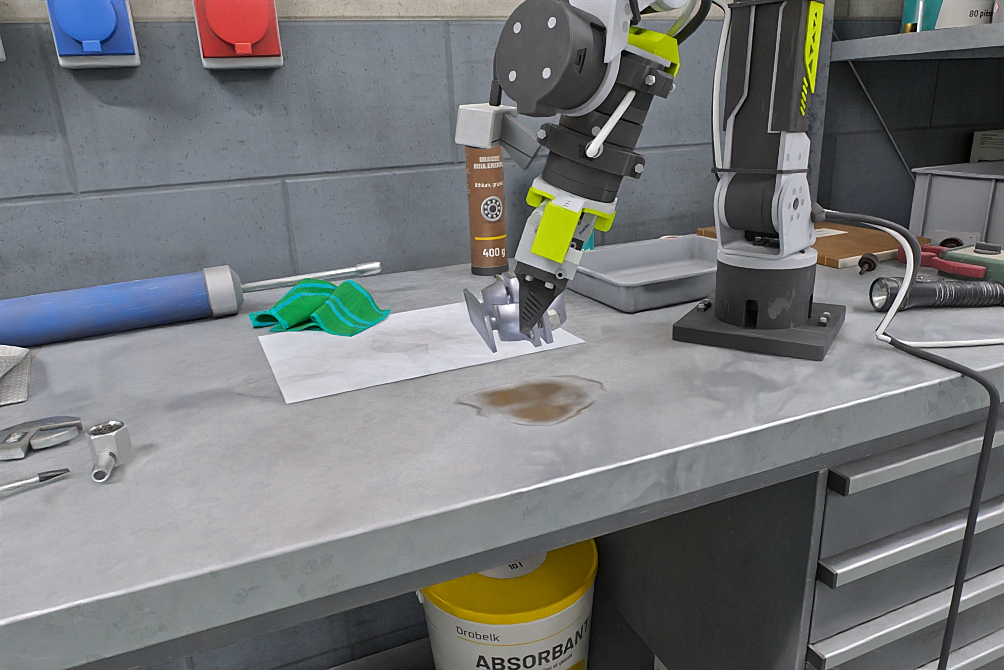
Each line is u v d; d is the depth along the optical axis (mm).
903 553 675
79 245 878
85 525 425
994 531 757
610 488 471
